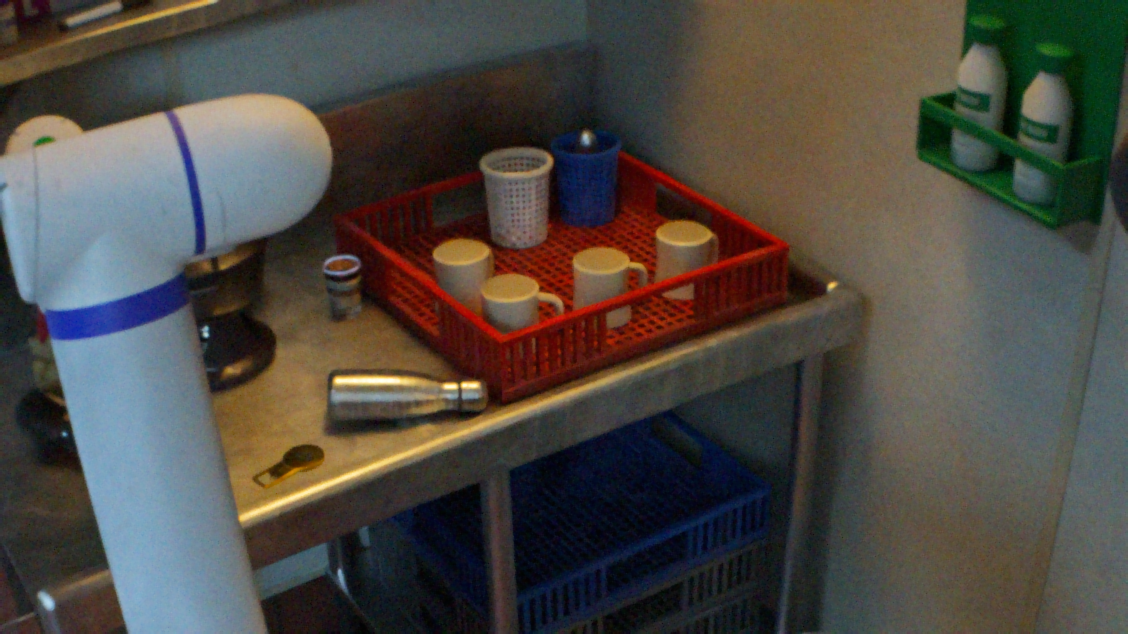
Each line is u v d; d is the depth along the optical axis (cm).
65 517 185.3
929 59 185.5
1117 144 164.2
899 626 243.3
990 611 221.5
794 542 245.0
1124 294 174.0
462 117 241.1
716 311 216.1
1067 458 194.1
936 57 184.2
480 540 248.4
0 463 195.2
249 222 110.9
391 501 185.9
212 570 119.3
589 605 235.1
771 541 267.0
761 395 251.8
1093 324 180.2
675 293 219.4
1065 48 161.0
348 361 211.5
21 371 213.5
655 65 238.5
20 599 173.2
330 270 216.2
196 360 114.6
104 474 114.2
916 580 234.7
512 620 216.6
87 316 107.7
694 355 201.8
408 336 216.3
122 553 117.5
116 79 208.7
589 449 267.6
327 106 228.4
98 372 109.8
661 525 250.8
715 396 264.2
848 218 213.9
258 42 218.6
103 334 108.4
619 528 250.3
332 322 220.2
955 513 220.0
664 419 282.3
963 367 205.7
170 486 114.8
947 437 214.8
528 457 194.9
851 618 254.5
